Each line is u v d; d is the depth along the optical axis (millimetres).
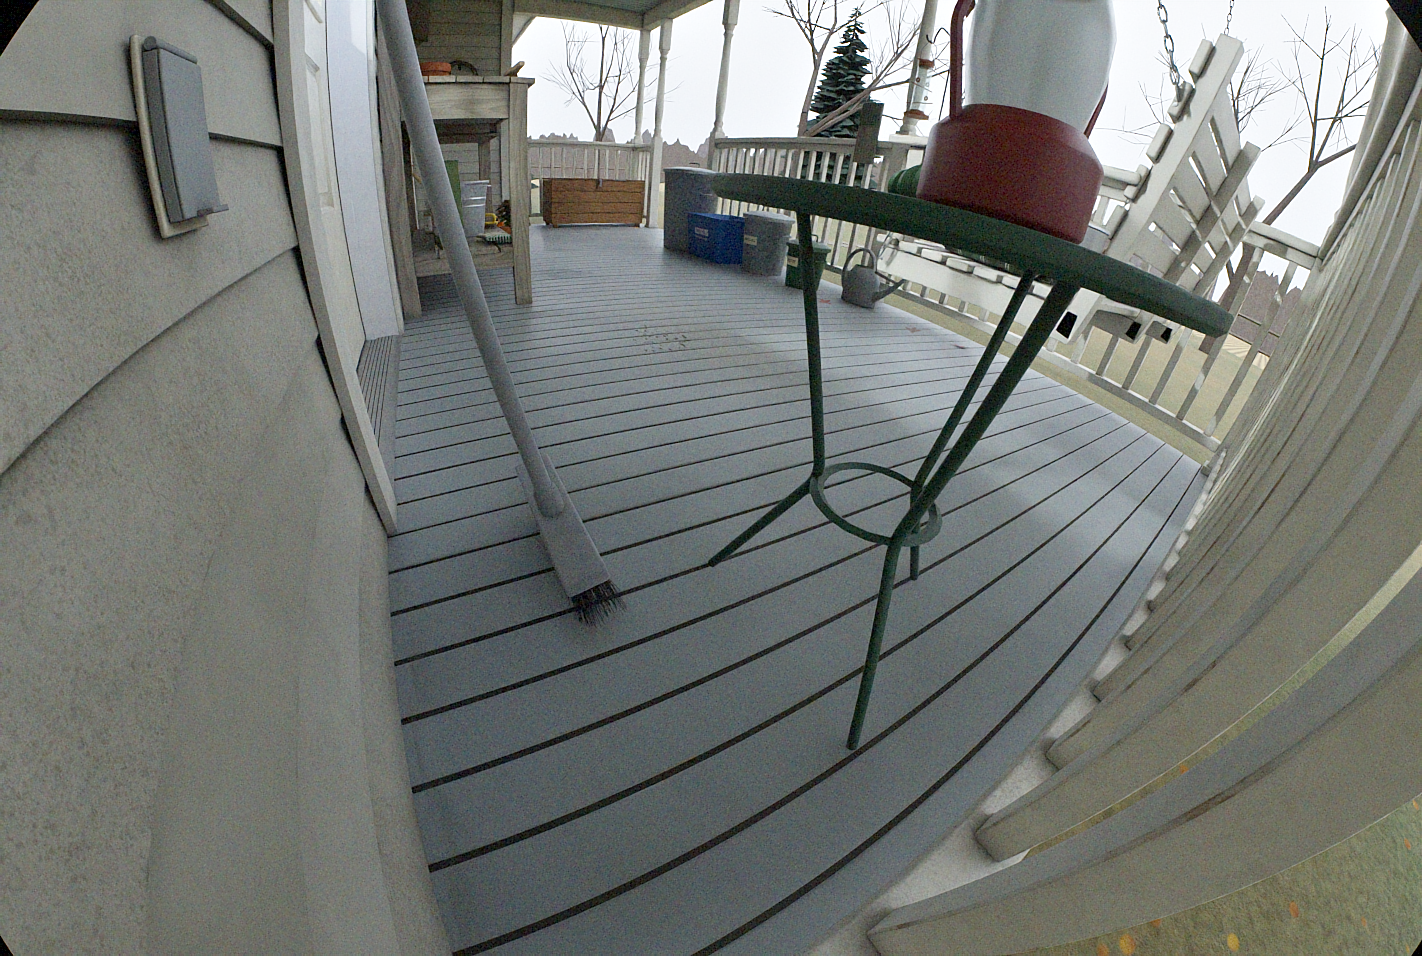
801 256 415
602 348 1415
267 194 315
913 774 465
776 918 341
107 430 121
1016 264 179
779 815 424
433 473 820
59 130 68
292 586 287
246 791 153
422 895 294
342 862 210
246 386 267
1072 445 1261
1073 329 672
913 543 450
